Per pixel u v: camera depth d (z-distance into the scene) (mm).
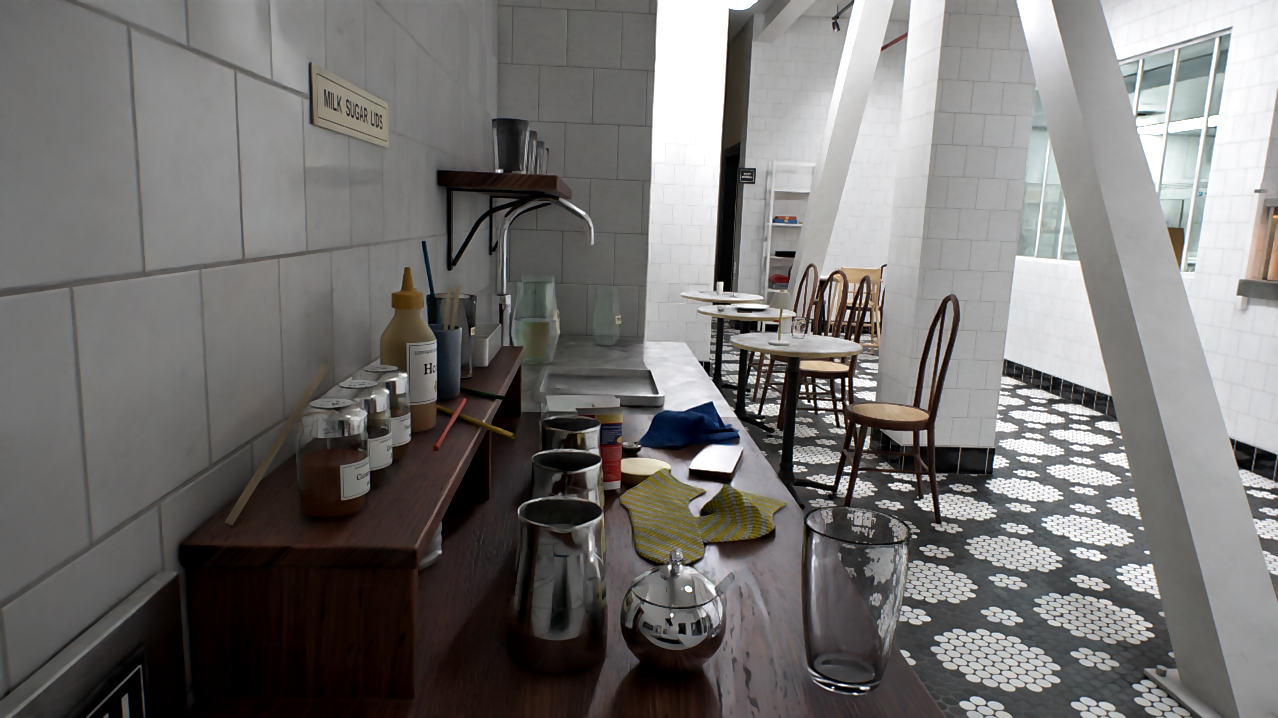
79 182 470
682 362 2170
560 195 1934
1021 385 7098
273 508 667
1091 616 2852
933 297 4280
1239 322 4836
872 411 3800
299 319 829
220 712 609
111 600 514
